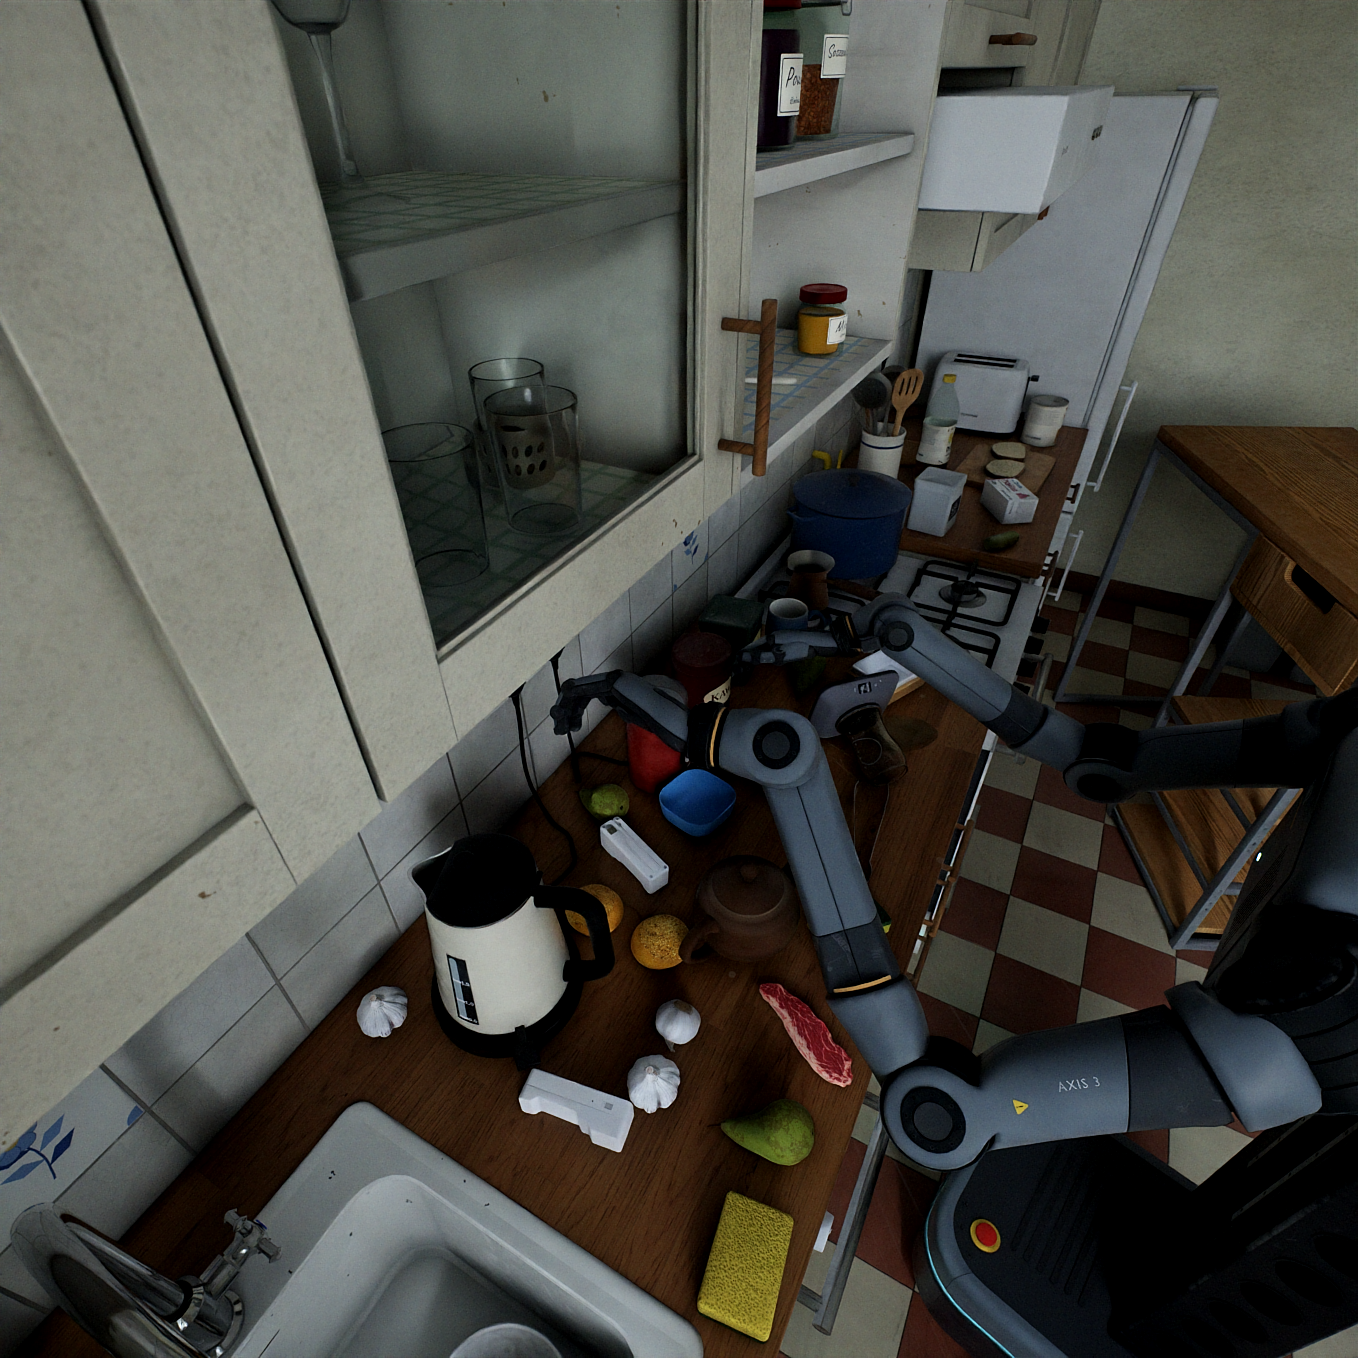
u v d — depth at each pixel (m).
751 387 0.914
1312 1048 0.547
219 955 0.347
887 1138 0.983
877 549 1.637
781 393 0.895
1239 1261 0.919
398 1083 0.845
